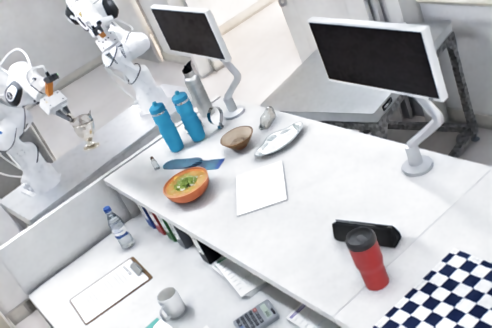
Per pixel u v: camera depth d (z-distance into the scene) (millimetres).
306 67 3921
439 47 3637
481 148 4006
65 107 2734
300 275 2057
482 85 3979
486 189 2057
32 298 2991
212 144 2986
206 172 2651
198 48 2924
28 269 3023
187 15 2819
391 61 1979
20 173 5293
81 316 2736
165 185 2694
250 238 2308
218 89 6211
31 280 3042
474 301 1722
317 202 2332
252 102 5711
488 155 3927
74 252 3130
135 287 2759
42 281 3073
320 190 2384
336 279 1982
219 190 2643
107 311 2705
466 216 1993
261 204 2441
